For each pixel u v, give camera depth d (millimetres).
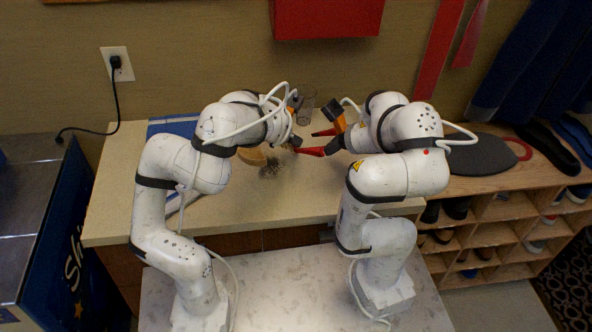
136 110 1285
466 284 1819
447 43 1185
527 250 1752
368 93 1374
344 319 973
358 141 921
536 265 1841
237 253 1176
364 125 908
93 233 996
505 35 1282
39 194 1102
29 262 963
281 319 969
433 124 672
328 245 1117
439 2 1166
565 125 1532
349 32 1047
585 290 1915
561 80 1290
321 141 1254
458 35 1257
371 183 656
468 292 1892
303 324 962
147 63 1172
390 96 803
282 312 981
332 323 966
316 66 1265
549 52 1189
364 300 954
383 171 657
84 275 1277
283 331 949
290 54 1220
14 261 959
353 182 675
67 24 1055
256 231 1110
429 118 673
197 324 879
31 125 1266
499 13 1221
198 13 1087
